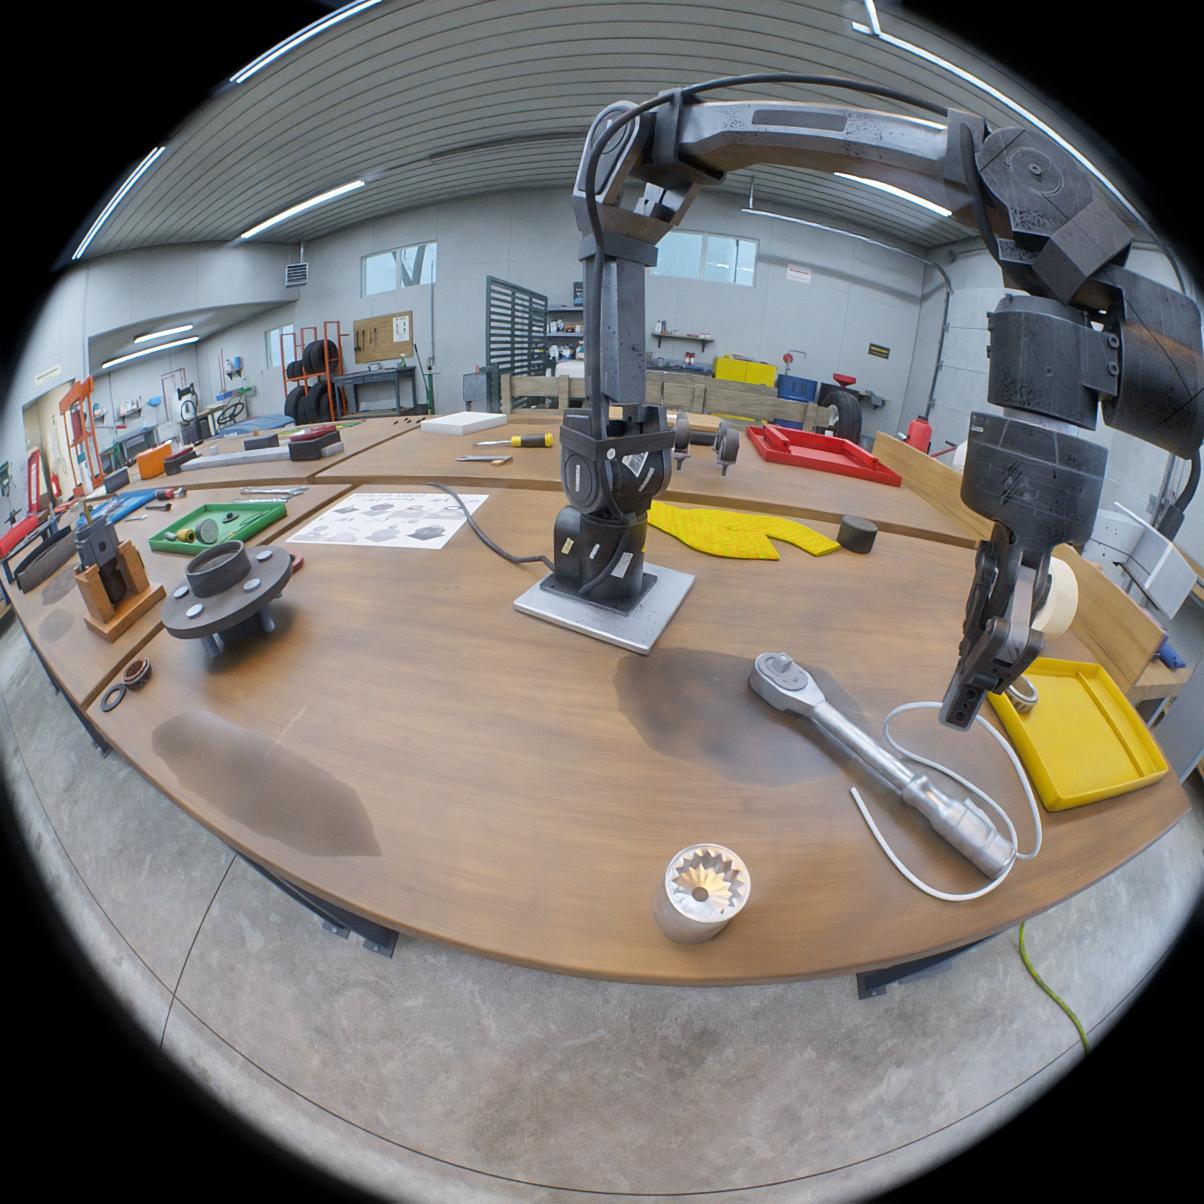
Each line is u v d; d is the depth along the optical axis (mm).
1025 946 571
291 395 5272
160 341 3520
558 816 234
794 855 215
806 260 4408
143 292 1904
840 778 262
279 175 1943
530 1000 643
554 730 291
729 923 181
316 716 270
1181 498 70
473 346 5504
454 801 234
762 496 770
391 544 515
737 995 666
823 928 173
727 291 4826
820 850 216
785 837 226
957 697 187
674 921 159
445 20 651
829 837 224
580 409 319
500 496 678
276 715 262
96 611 262
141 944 324
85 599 257
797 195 3607
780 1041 554
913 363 4872
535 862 207
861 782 258
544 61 1352
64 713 746
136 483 929
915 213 2968
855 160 123
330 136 1666
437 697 306
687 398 2671
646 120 170
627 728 298
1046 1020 317
